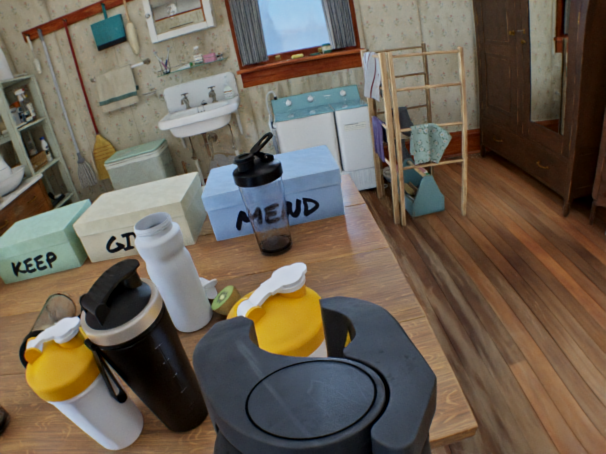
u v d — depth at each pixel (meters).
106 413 0.366
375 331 0.130
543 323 1.313
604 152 1.545
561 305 1.363
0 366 0.558
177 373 0.381
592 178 1.794
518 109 2.150
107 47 2.257
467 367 1.241
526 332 1.301
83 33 2.218
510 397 1.079
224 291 0.617
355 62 2.547
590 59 1.444
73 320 0.353
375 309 0.151
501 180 2.459
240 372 0.116
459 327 1.419
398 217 2.181
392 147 1.962
